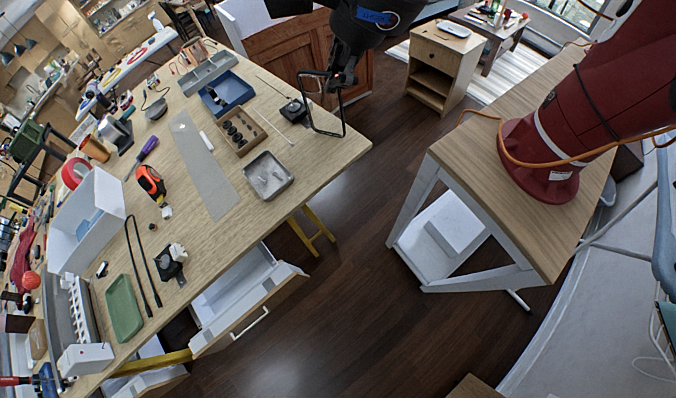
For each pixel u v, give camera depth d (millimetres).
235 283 1106
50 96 1566
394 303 1019
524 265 297
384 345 940
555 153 253
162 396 881
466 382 670
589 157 212
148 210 470
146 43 1413
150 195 449
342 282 1097
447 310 963
